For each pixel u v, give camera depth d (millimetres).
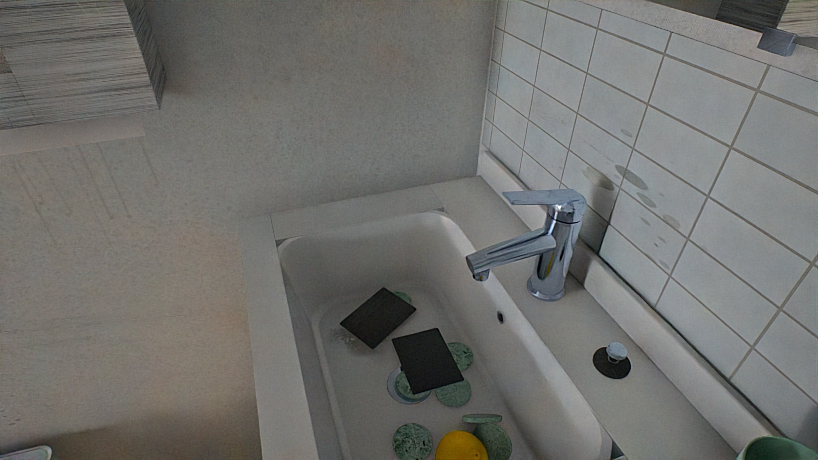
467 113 800
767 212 371
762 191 372
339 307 751
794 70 333
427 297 769
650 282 510
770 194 366
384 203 769
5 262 685
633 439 443
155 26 575
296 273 702
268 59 642
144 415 973
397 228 749
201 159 693
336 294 761
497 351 626
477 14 702
